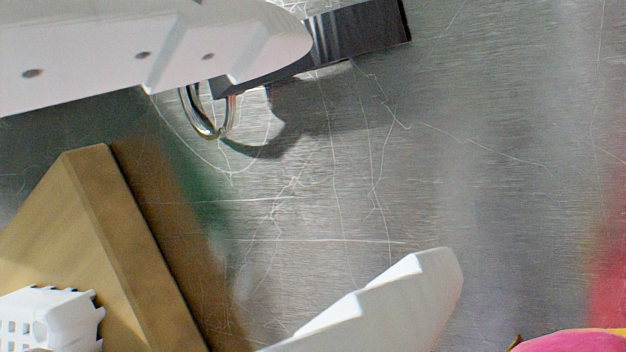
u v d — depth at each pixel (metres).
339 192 0.162
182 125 0.192
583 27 0.121
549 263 0.133
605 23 0.119
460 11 0.135
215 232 0.192
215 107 0.183
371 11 0.140
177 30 0.064
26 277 0.227
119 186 0.209
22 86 0.057
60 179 0.203
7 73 0.054
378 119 0.152
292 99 0.166
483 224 0.140
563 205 0.129
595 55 0.121
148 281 0.199
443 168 0.144
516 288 0.138
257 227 0.181
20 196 0.256
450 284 0.068
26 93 0.058
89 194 0.200
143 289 0.196
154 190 0.206
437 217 0.147
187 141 0.192
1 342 0.207
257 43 0.073
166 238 0.206
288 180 0.171
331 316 0.060
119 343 0.199
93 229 0.197
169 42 0.065
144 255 0.202
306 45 0.080
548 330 0.136
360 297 0.057
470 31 0.135
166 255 0.208
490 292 0.142
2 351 0.208
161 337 0.193
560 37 0.124
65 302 0.195
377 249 0.158
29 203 0.217
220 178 0.187
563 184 0.129
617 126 0.121
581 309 0.131
